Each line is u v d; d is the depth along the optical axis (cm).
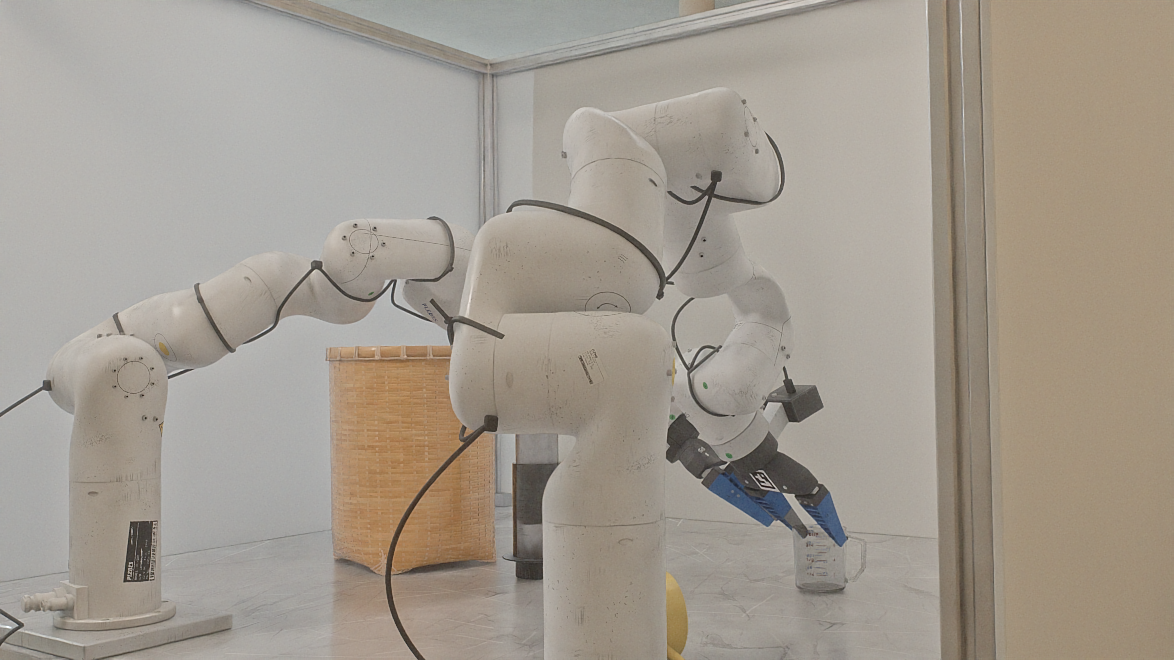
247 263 135.8
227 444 189.4
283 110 201.1
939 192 62.8
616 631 82.8
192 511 183.6
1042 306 68.4
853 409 196.2
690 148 103.6
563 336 84.7
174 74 183.3
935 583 149.0
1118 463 85.1
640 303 91.5
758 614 131.7
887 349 192.9
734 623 127.3
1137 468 91.1
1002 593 60.3
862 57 196.7
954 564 61.9
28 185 163.2
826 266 199.7
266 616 134.0
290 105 202.4
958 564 61.9
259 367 195.2
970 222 61.8
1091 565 76.9
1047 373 68.9
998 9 62.6
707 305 213.5
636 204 93.4
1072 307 74.7
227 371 189.9
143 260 177.8
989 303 61.1
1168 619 100.7
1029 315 65.9
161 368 125.4
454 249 138.8
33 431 162.7
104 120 173.1
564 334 84.8
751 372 128.5
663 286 93.2
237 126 193.0
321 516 205.4
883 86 194.3
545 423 85.8
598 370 83.3
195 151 186.1
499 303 89.7
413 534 160.2
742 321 135.2
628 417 83.0
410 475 160.5
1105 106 85.2
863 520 194.8
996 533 60.6
